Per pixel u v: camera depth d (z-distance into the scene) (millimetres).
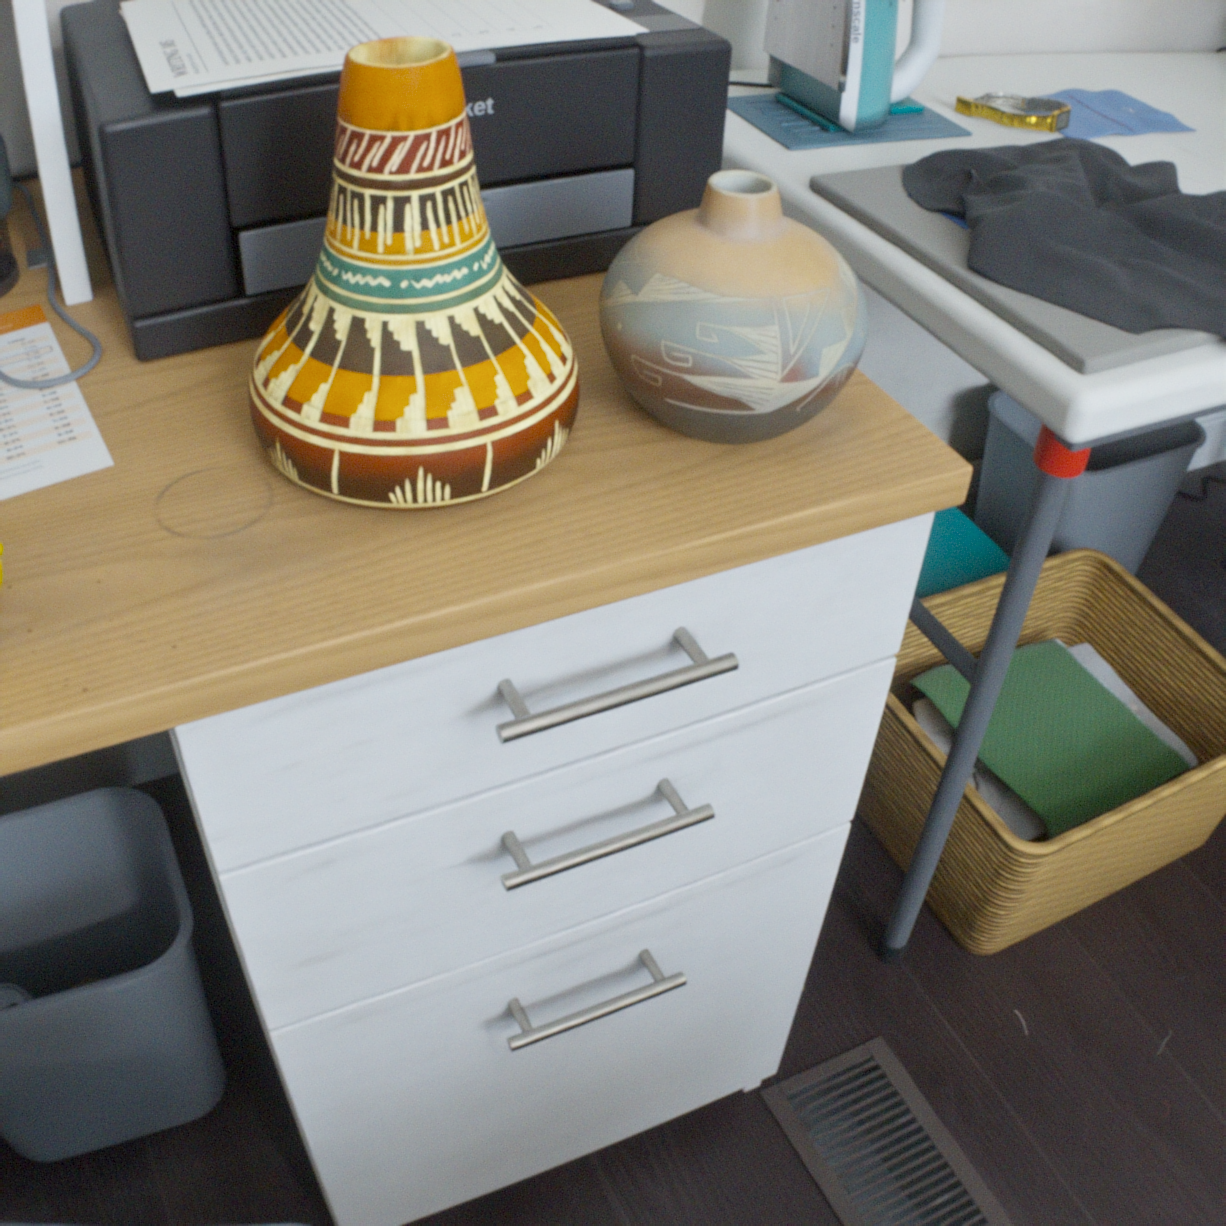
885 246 860
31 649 519
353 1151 852
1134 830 1213
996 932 1233
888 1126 1117
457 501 591
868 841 1388
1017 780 1279
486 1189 993
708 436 637
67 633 527
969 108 1086
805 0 976
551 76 698
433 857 674
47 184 700
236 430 651
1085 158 936
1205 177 1033
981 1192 1063
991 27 1282
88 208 872
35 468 620
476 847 686
